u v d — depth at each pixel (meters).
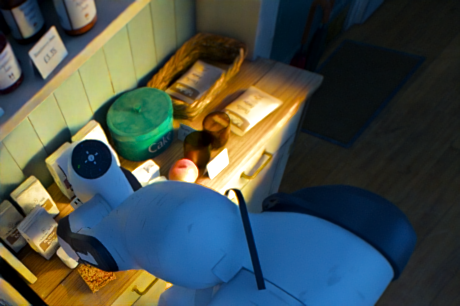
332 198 0.259
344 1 1.963
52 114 0.968
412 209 1.658
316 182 1.845
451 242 1.557
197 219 0.283
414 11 2.098
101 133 0.983
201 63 1.118
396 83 1.930
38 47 0.633
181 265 0.296
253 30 1.018
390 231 0.242
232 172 0.963
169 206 0.302
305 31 1.237
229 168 0.967
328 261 0.249
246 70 1.089
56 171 0.971
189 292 0.568
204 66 1.098
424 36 2.011
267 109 0.978
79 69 0.941
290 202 0.275
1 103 0.670
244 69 1.093
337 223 0.251
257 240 0.285
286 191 1.873
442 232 1.583
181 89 1.086
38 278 1.000
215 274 0.295
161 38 1.076
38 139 0.986
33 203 0.970
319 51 1.402
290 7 1.628
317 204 0.263
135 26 0.982
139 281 1.030
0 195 1.012
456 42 1.938
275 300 0.257
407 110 1.861
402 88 1.920
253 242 0.273
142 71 1.104
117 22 0.679
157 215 0.310
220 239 0.285
